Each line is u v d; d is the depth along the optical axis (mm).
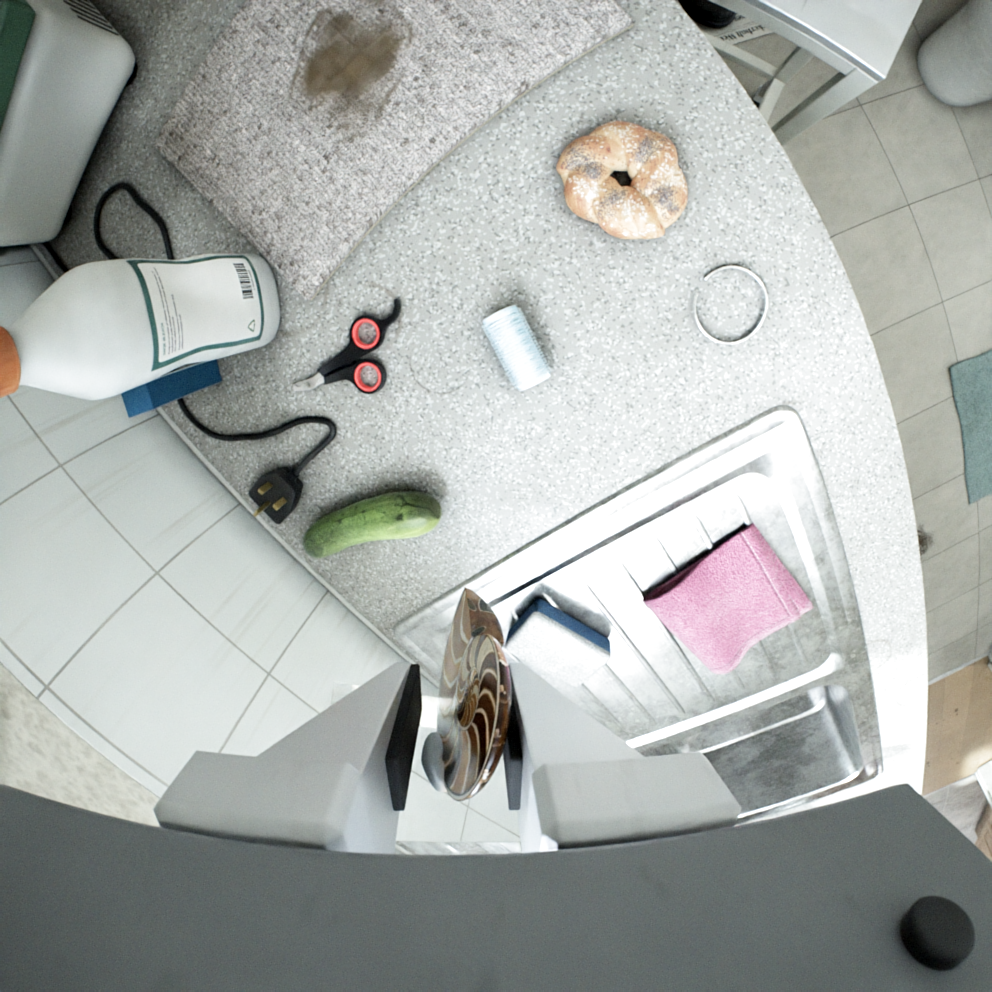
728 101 179
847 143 612
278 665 401
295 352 323
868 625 463
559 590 474
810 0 149
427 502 378
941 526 1263
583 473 385
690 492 384
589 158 206
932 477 1159
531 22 145
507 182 237
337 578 484
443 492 407
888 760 648
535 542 431
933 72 378
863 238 771
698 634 464
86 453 273
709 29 478
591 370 327
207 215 233
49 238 188
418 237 265
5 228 136
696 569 429
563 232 260
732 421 341
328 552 420
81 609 244
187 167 194
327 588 495
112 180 186
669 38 151
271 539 451
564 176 223
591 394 340
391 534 389
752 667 525
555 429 362
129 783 237
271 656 398
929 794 2519
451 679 91
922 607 438
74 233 209
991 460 1066
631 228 240
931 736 2050
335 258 266
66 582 236
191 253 254
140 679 274
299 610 451
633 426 354
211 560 374
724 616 460
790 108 587
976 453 1066
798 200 219
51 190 148
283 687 396
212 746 308
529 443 372
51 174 136
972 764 2268
